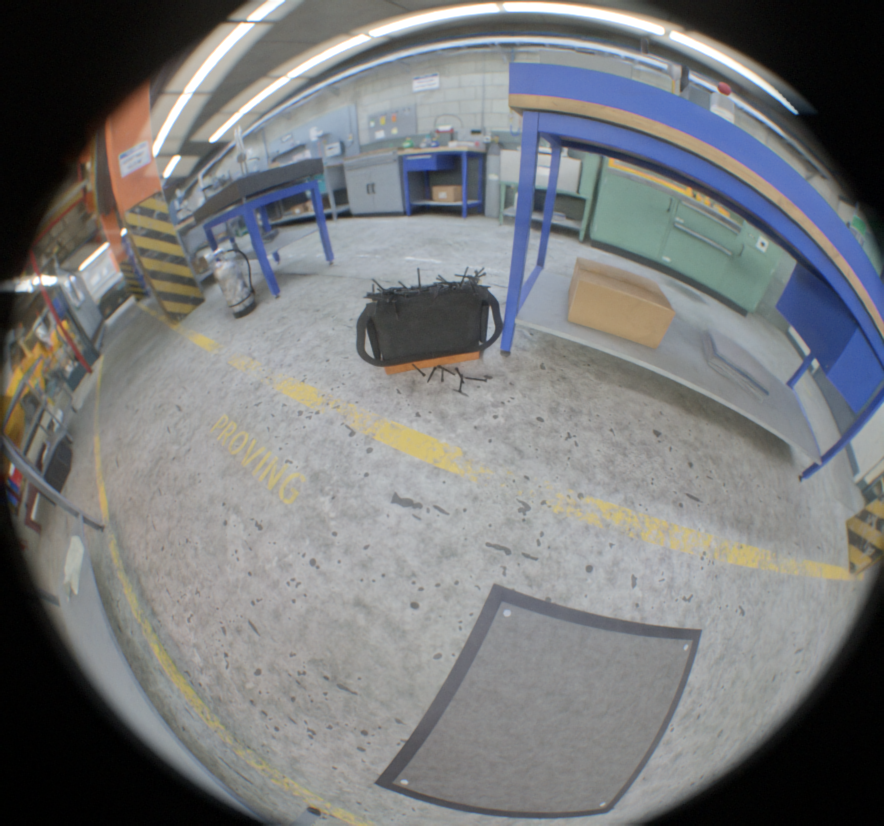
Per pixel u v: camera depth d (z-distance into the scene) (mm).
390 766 209
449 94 1636
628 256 1971
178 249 1197
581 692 333
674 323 925
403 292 724
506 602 499
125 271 2365
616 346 782
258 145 2520
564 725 278
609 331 821
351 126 2191
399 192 2521
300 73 1166
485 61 1146
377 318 761
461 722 310
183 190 3650
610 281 744
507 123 1798
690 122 169
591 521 611
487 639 445
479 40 803
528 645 430
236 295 1215
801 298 404
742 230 1045
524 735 274
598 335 816
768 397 651
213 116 1129
